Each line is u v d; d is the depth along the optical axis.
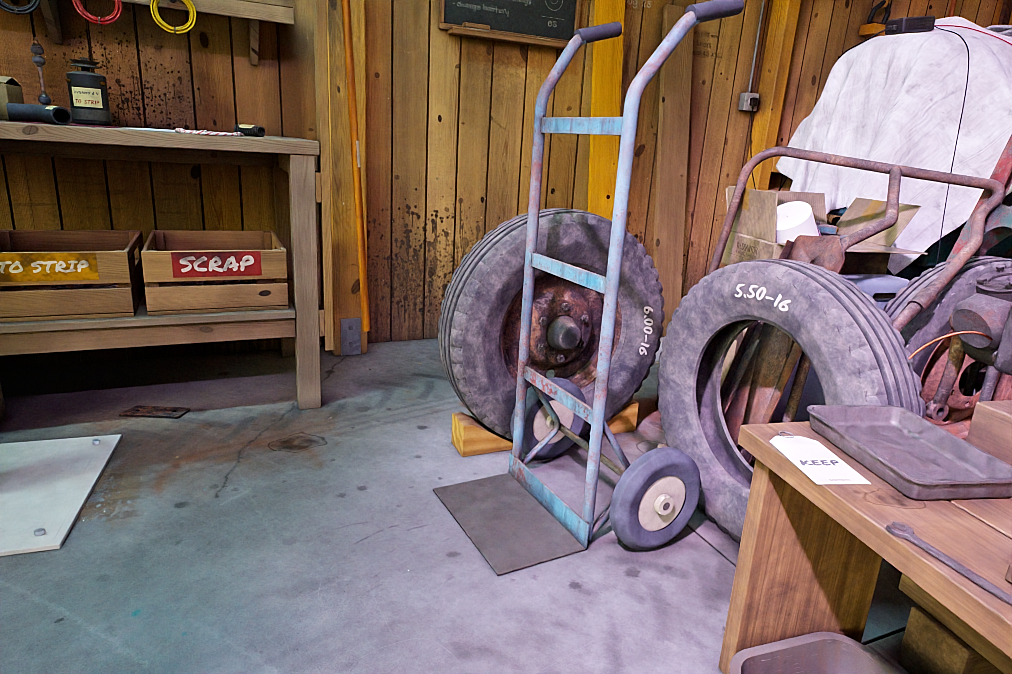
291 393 2.253
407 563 1.396
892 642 1.260
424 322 2.925
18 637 1.145
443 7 2.565
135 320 1.847
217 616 1.216
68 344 1.813
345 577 1.341
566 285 1.924
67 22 2.118
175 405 2.103
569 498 1.691
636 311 1.959
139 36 2.205
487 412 1.833
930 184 2.165
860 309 1.257
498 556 1.428
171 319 1.885
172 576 1.316
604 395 1.381
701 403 1.788
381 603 1.273
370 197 2.669
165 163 2.338
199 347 2.559
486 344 1.771
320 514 1.554
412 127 2.660
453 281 1.788
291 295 2.303
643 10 2.941
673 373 1.695
